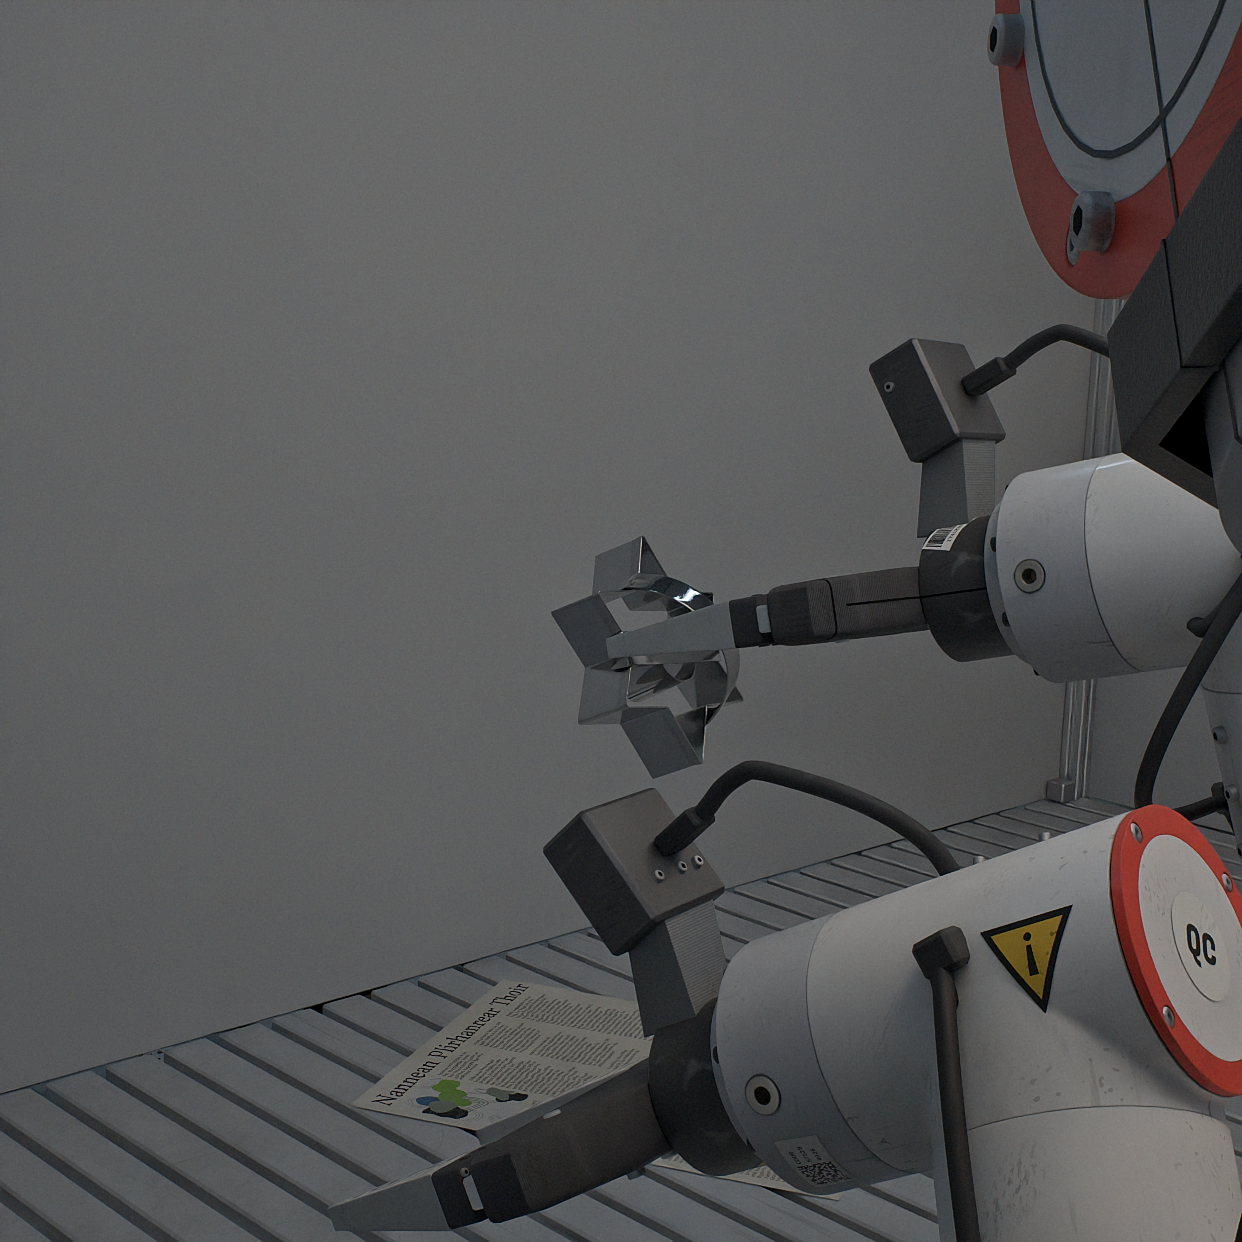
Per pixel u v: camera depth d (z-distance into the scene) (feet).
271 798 3.961
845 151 4.848
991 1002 1.722
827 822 5.210
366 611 4.053
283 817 3.989
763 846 5.044
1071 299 5.608
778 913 4.802
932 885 1.858
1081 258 0.798
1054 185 0.834
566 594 4.433
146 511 3.664
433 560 4.153
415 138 3.953
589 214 4.304
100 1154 3.423
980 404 2.493
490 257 4.132
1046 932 1.705
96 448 3.574
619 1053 3.926
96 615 3.626
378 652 4.091
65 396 3.516
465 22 3.994
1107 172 0.769
